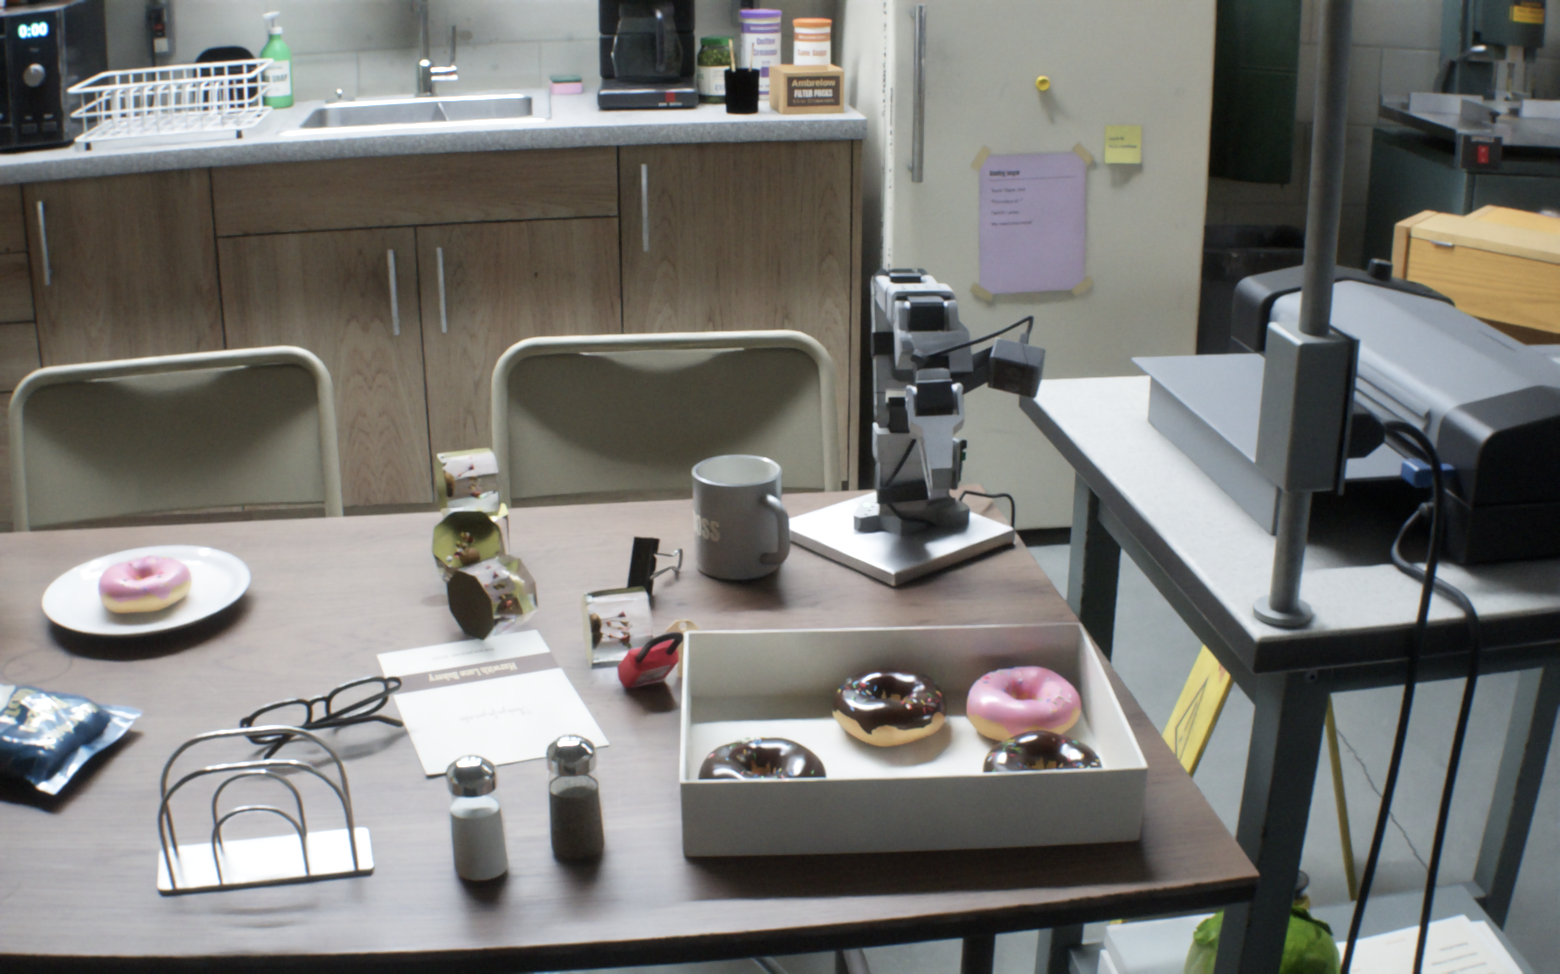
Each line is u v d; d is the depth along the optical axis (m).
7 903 1.000
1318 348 1.071
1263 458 1.137
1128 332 3.363
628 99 3.240
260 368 2.098
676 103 3.252
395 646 1.391
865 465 3.579
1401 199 3.722
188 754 1.205
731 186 3.193
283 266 3.109
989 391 3.362
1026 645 1.305
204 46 3.465
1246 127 3.768
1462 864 2.326
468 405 3.266
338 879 1.058
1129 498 1.398
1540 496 1.226
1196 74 3.192
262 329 3.145
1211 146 3.899
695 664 1.297
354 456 3.265
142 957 0.961
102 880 1.037
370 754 1.217
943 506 1.617
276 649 1.380
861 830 1.094
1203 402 1.458
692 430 2.146
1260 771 1.261
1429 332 1.428
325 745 1.078
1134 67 3.169
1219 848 1.098
